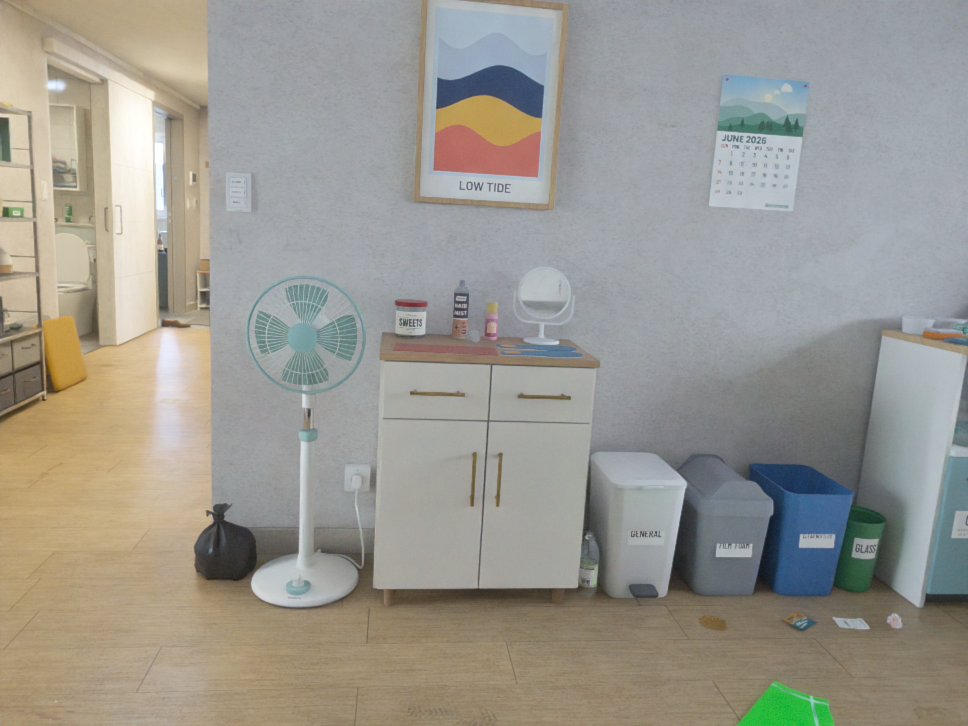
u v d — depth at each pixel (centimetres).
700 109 240.1
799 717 178.5
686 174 243.5
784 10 237.5
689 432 260.3
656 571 232.1
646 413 257.1
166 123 769.9
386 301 239.4
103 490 296.2
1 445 343.1
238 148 225.7
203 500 291.7
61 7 447.7
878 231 255.0
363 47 224.7
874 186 251.8
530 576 218.9
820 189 249.8
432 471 209.4
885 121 248.2
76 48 517.9
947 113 250.2
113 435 367.3
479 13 226.1
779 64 240.5
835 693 190.2
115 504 283.0
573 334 248.8
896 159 251.0
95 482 304.2
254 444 242.8
